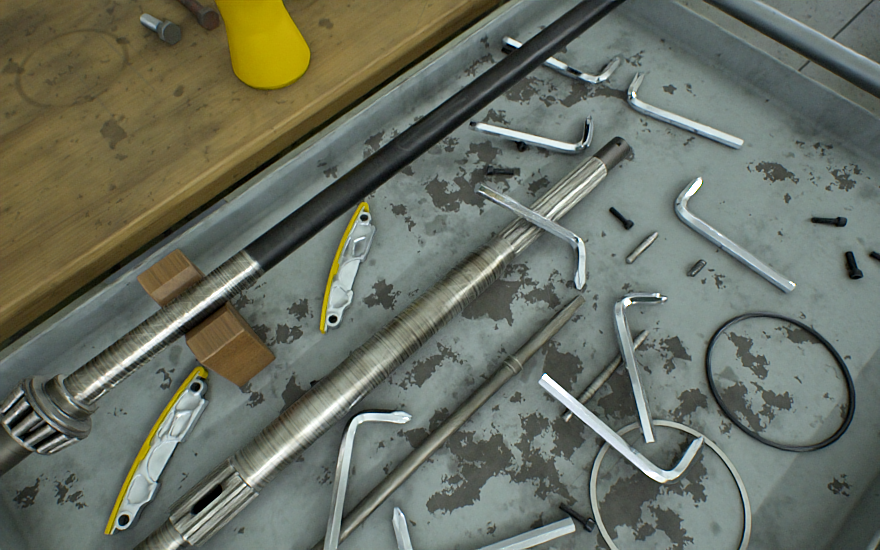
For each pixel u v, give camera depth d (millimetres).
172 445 344
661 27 502
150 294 326
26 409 282
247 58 461
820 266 394
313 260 407
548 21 517
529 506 327
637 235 409
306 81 491
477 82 391
